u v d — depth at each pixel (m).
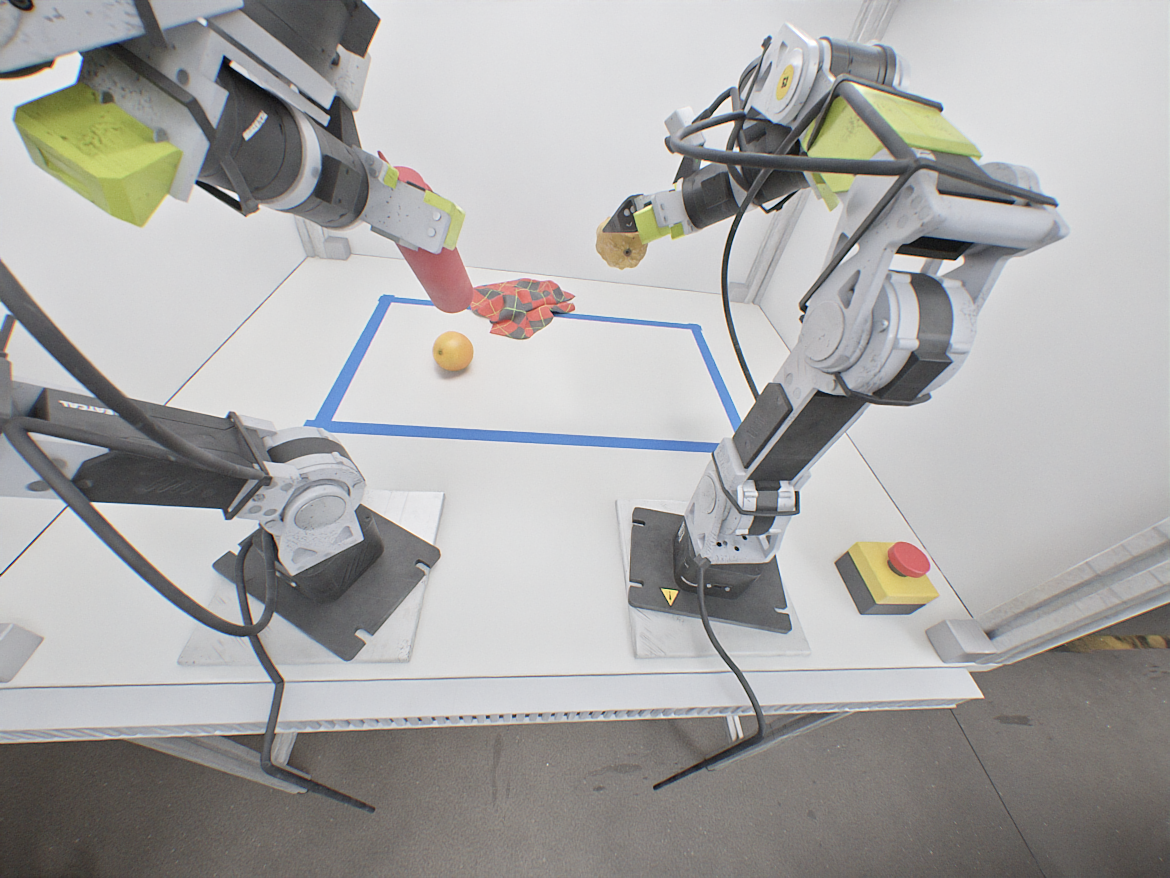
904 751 1.223
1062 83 0.465
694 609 0.460
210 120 0.178
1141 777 1.262
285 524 0.334
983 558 0.517
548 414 0.676
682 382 0.789
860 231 0.233
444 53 0.732
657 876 0.973
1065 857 1.103
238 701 0.369
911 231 0.209
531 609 0.457
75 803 0.926
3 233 0.396
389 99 0.771
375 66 0.738
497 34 0.719
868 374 0.246
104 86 0.176
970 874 1.052
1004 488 0.499
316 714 0.370
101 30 0.149
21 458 0.213
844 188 0.261
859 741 1.225
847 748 1.208
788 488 0.392
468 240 0.954
